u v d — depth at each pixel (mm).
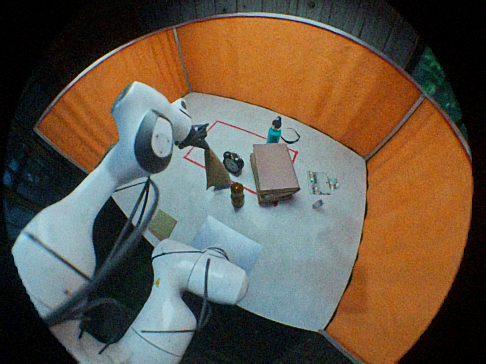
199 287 223
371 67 317
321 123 868
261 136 894
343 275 502
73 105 327
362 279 405
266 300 496
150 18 502
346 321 308
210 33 594
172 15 498
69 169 860
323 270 533
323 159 809
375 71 315
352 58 357
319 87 641
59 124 284
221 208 697
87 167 610
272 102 963
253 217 672
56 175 1328
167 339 102
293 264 564
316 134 908
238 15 404
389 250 326
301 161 803
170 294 175
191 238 634
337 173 762
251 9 398
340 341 233
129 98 138
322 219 647
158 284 189
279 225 650
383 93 375
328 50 405
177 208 701
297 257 577
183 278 226
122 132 153
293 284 520
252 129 925
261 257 589
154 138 176
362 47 261
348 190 709
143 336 88
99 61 309
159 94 194
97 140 624
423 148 224
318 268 541
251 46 612
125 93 133
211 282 227
